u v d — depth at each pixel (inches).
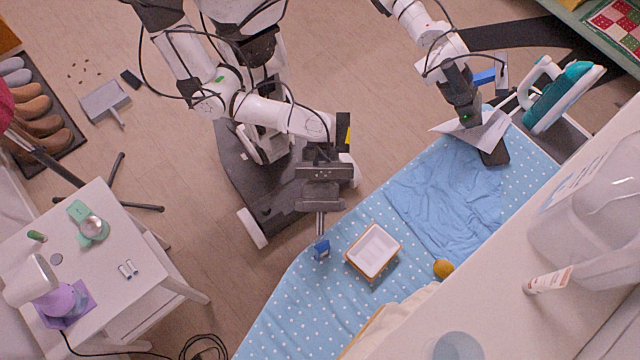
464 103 42.49
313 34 98.42
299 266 43.44
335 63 95.48
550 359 23.52
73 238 51.43
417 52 96.83
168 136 88.38
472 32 98.92
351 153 87.32
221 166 86.00
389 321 30.19
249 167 78.70
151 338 73.86
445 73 38.50
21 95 89.05
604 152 22.06
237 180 77.73
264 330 41.13
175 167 85.82
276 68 52.71
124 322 63.60
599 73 40.11
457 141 48.71
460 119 44.61
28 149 58.97
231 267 78.57
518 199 46.32
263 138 63.82
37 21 99.39
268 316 41.62
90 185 53.99
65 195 83.40
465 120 44.16
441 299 24.70
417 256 43.93
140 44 37.17
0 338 45.44
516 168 47.68
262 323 41.37
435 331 24.05
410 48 97.23
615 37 86.91
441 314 24.39
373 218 45.39
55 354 46.57
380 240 43.57
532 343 23.83
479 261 25.53
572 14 89.49
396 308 30.59
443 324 24.19
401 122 90.10
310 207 39.45
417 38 41.23
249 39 45.35
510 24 99.95
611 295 24.84
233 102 39.42
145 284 49.52
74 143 87.54
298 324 41.37
